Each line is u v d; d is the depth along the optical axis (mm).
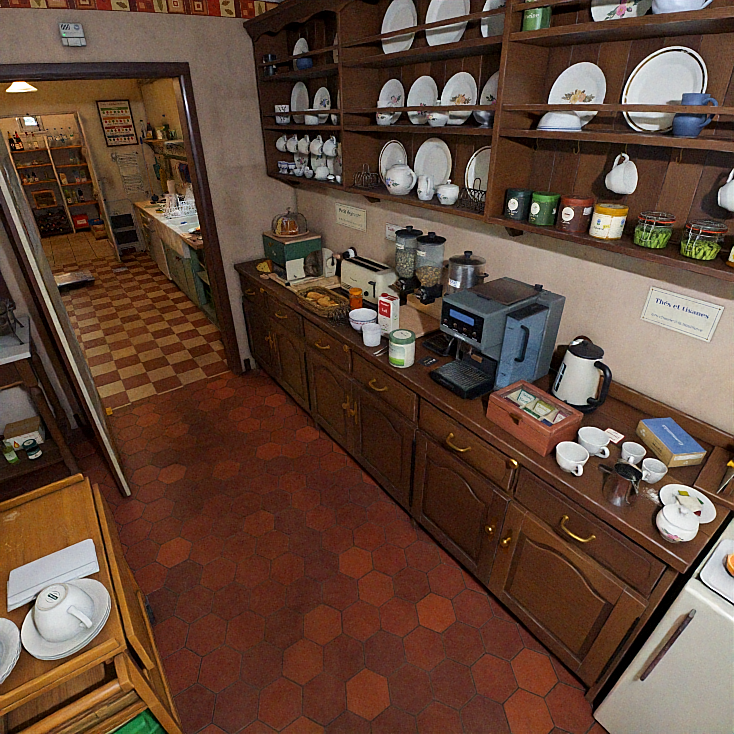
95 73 2183
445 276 2017
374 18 1930
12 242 2279
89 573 1069
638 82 1192
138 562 2020
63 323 2060
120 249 6579
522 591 1579
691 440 1290
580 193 1459
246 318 3294
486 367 1658
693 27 971
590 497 1181
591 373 1445
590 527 1223
